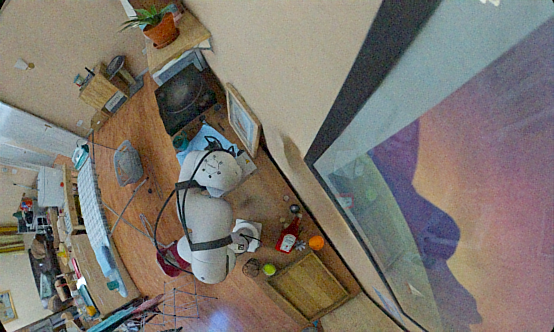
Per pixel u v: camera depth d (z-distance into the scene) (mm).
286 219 844
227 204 330
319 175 320
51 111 761
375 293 532
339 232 522
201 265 274
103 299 659
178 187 301
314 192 517
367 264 408
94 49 880
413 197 108
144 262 1393
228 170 321
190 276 1400
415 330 227
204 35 396
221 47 416
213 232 294
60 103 859
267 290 757
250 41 233
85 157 730
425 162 81
